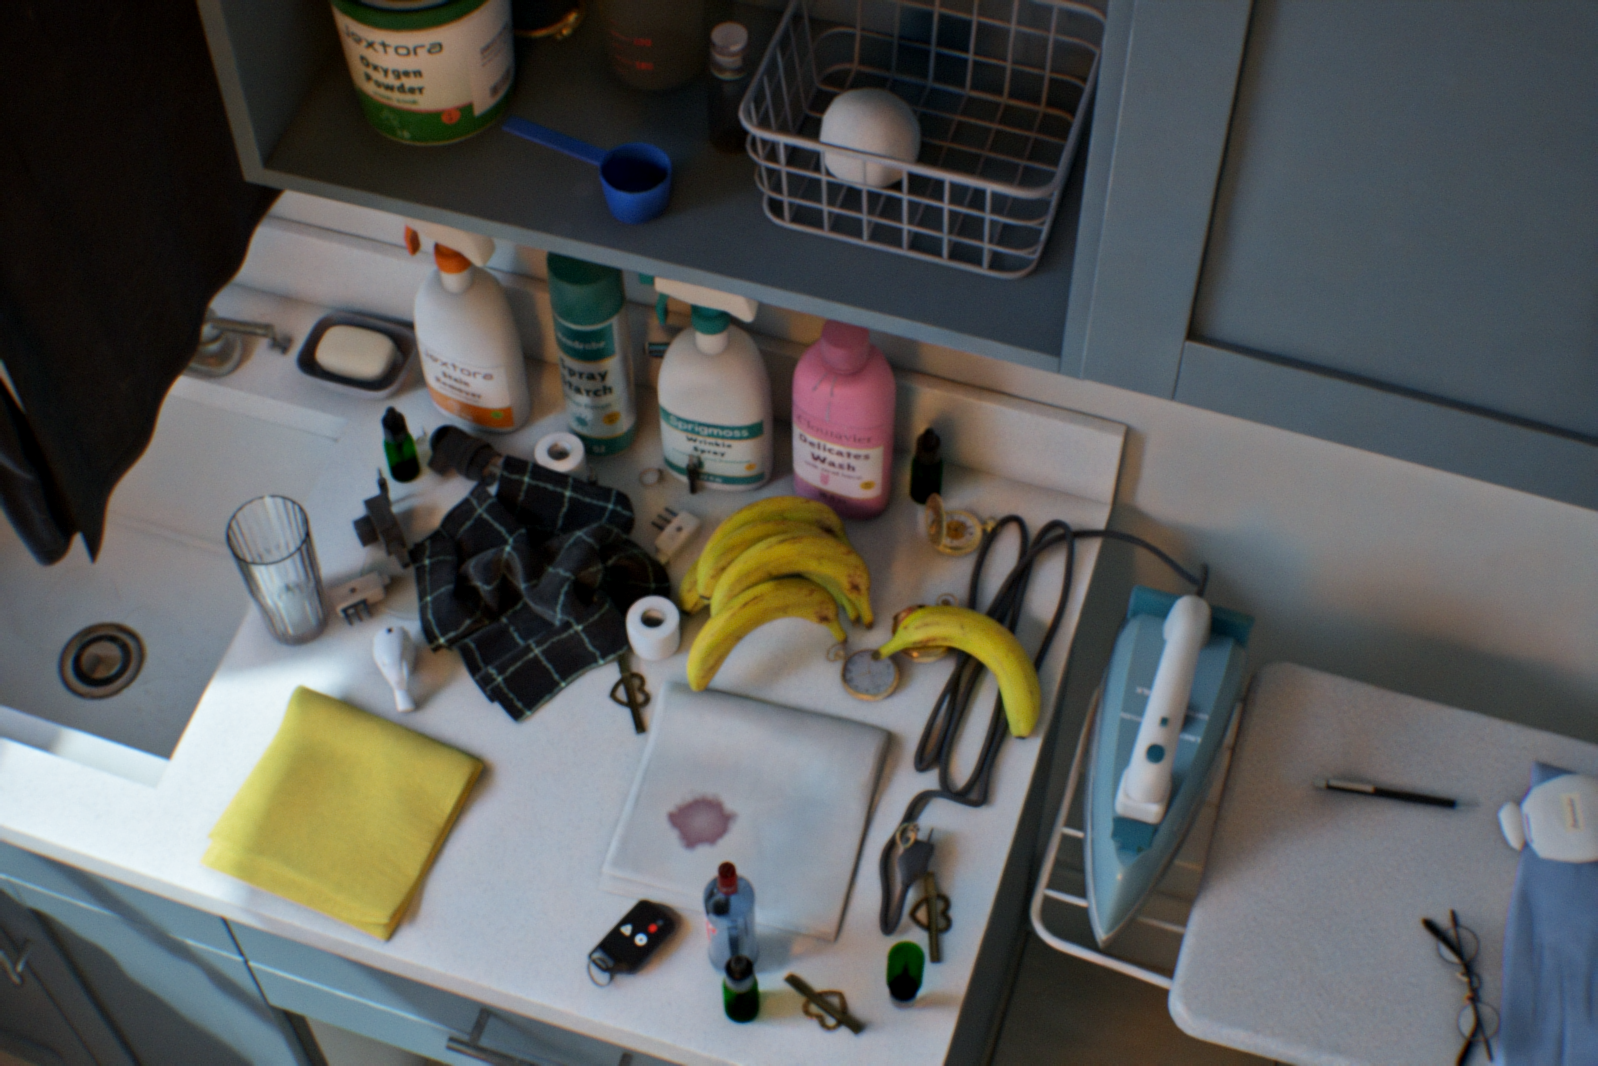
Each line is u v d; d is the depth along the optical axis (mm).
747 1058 1752
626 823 1862
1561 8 1080
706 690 1923
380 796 1868
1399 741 1915
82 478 1641
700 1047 1757
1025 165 1586
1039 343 1495
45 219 1495
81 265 1565
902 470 2067
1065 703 2371
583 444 2065
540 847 1856
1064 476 2030
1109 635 2244
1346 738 1917
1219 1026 1774
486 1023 1891
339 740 1893
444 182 1582
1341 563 2031
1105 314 1364
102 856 1853
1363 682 1951
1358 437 1379
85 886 1991
